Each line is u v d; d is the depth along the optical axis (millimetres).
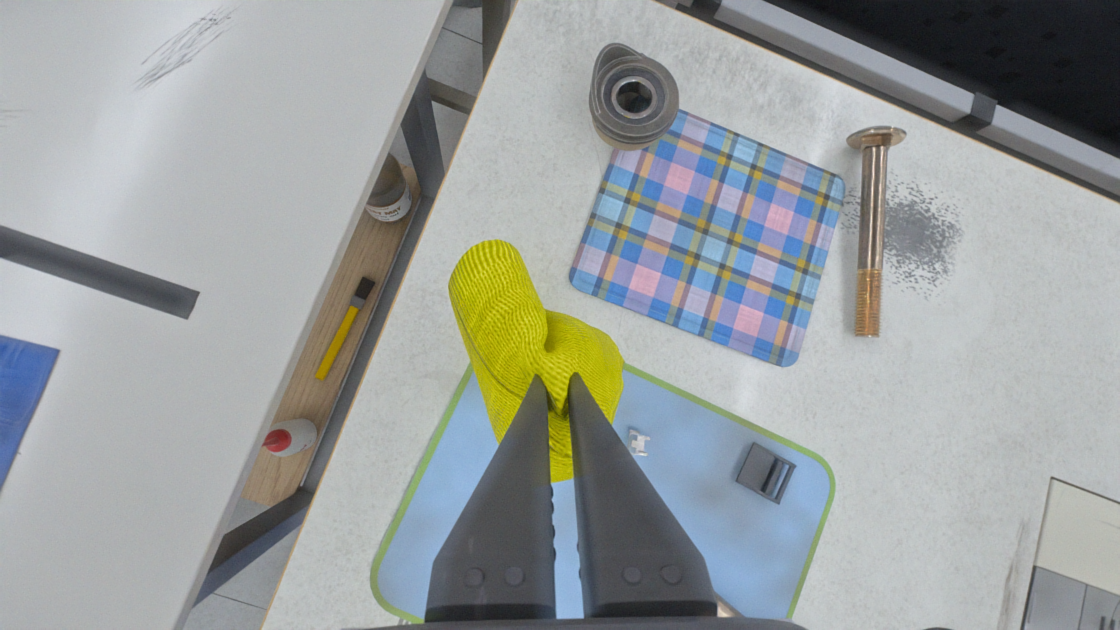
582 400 187
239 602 1037
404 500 379
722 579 403
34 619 344
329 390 818
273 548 1055
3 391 353
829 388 435
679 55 449
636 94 440
